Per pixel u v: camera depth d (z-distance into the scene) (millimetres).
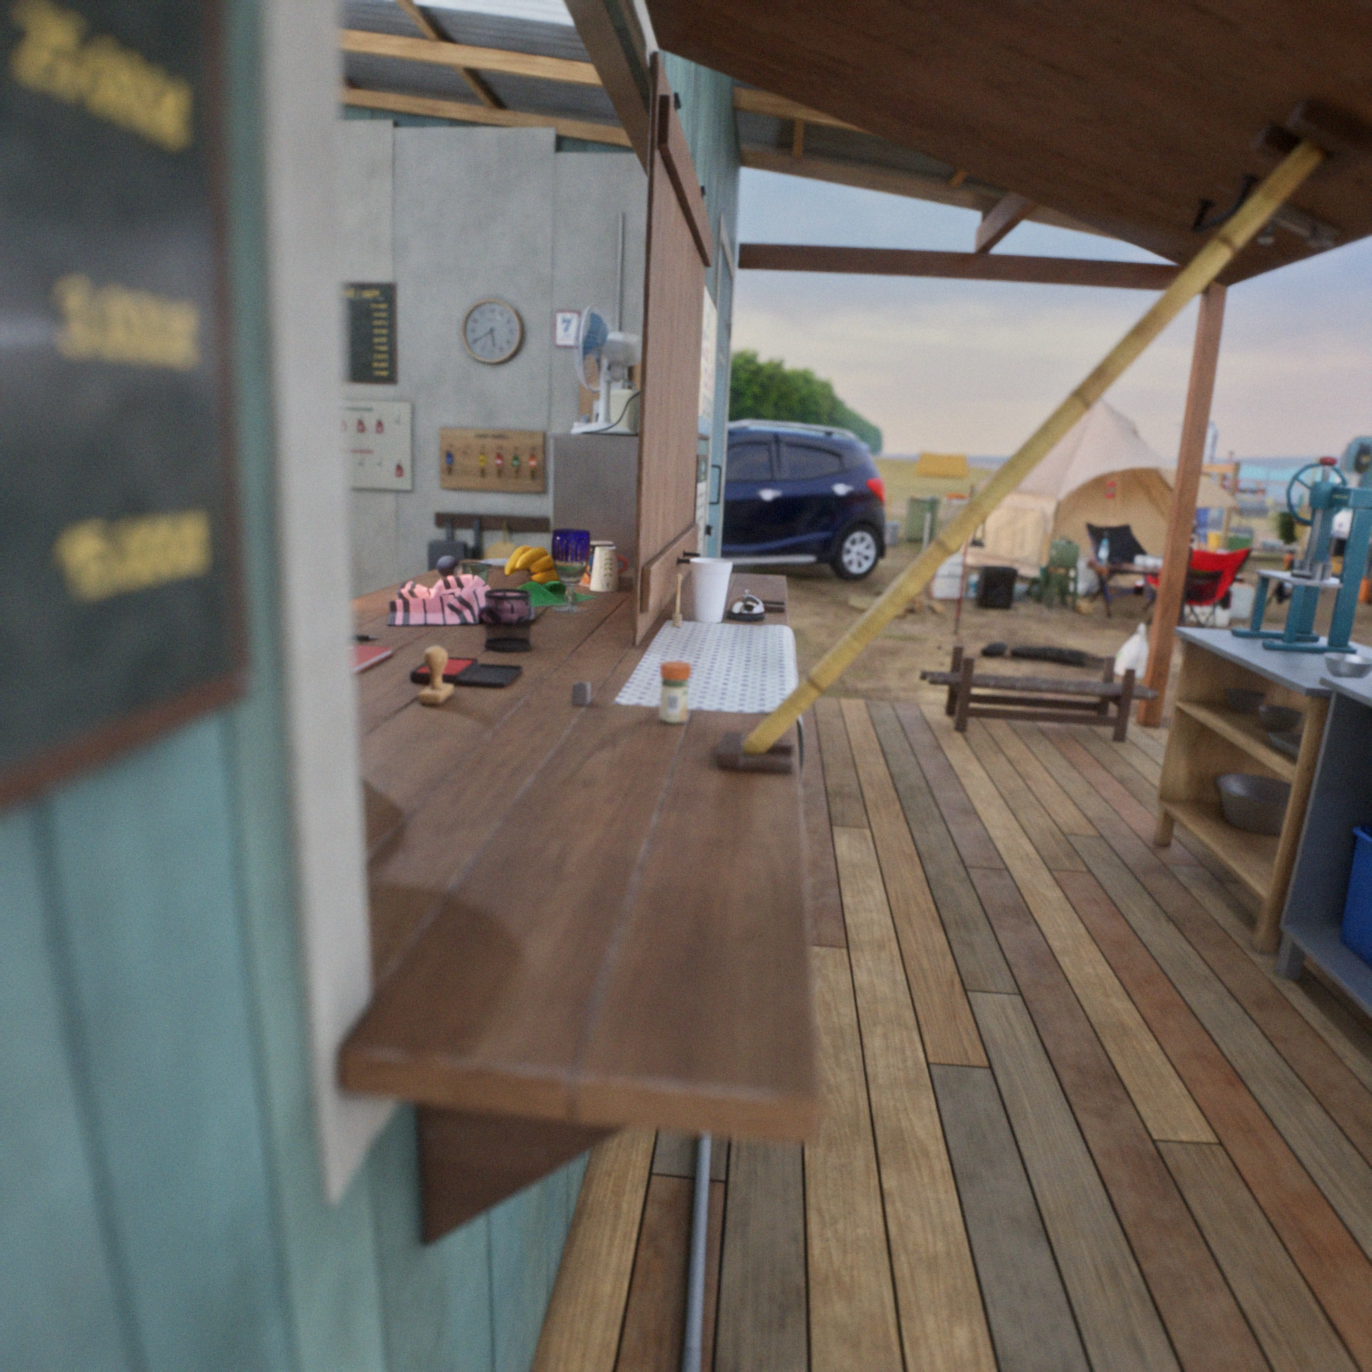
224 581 422
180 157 362
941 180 4480
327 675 541
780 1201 1668
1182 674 3237
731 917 770
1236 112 966
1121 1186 1723
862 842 3281
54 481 312
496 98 4498
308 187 473
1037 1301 1470
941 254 4480
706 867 860
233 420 420
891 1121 1891
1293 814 2494
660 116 1554
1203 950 2616
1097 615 8575
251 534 464
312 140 472
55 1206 348
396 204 4651
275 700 500
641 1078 566
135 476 355
